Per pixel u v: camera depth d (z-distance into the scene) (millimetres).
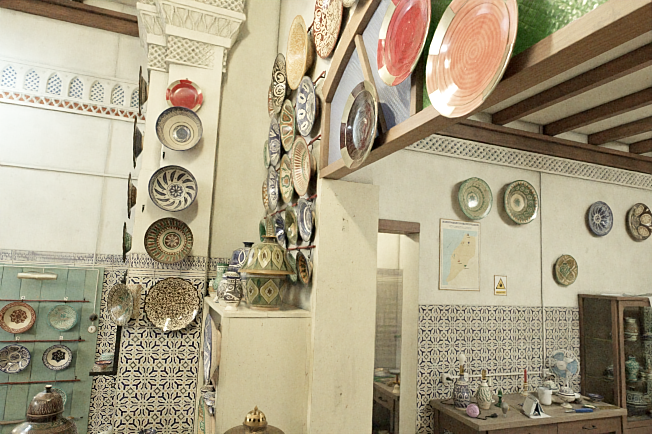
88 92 3841
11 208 3569
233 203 3007
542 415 3190
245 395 1827
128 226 3879
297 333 1935
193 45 2805
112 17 3966
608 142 4549
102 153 3858
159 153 2841
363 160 1476
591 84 3055
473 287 3728
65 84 3780
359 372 1972
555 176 4220
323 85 2068
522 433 3066
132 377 2526
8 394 3421
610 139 4203
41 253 3609
